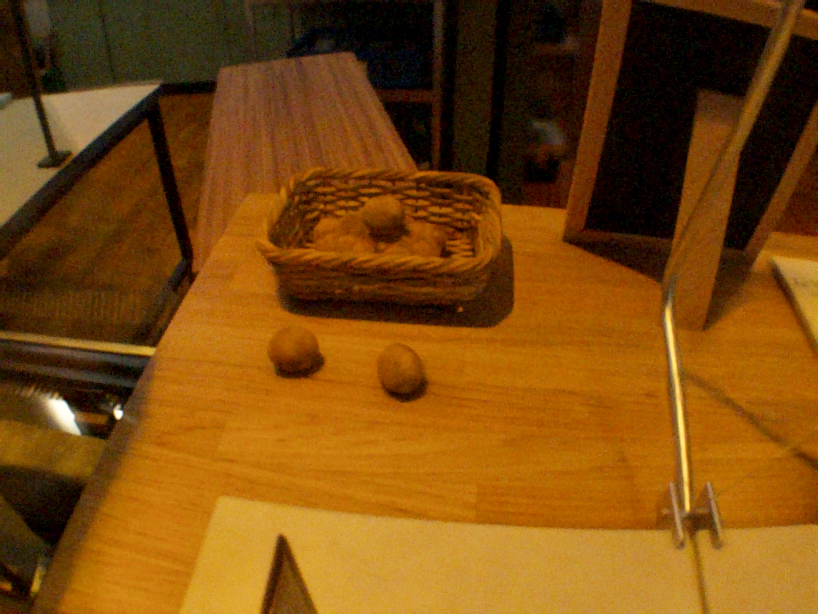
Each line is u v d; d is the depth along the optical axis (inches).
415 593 10.88
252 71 54.15
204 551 11.44
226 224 32.86
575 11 63.43
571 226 21.31
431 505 13.72
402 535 11.87
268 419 15.68
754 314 18.83
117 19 123.82
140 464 14.42
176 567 12.27
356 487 14.10
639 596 10.59
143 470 14.28
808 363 16.96
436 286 17.94
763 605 10.08
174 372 16.95
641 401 16.05
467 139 78.08
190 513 13.40
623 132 17.62
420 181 21.26
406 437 15.26
